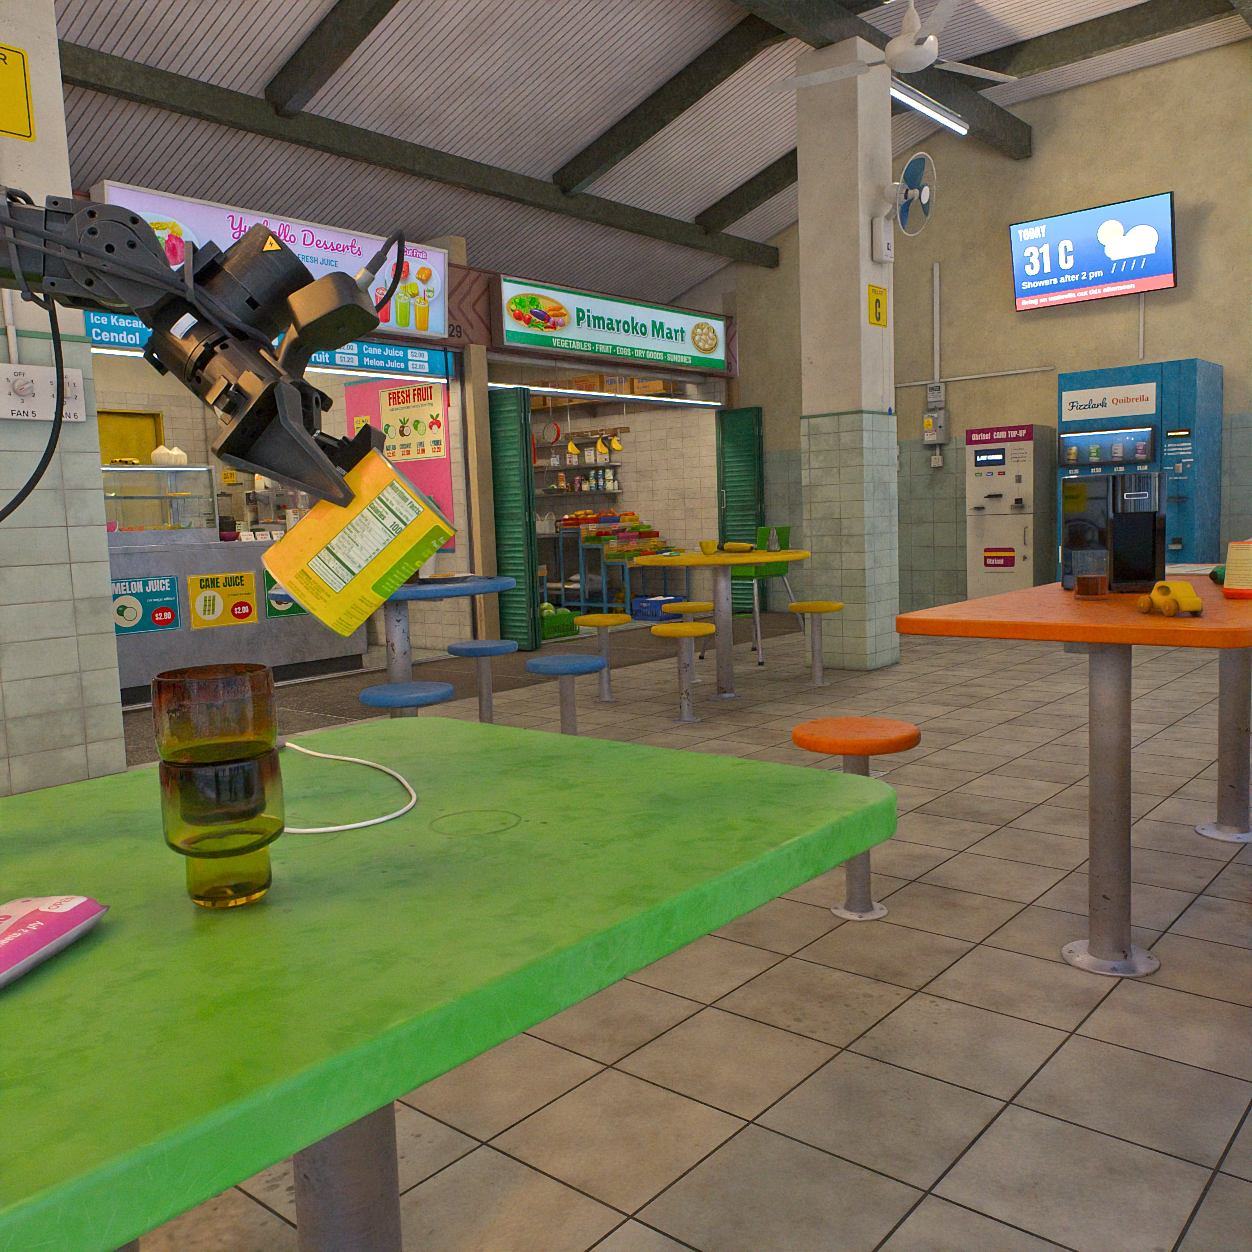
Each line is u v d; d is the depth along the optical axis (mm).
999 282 8741
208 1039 498
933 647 7469
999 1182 1603
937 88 7249
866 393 6395
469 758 1058
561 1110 1837
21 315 2929
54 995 553
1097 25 7078
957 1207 1550
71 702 3050
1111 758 2275
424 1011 518
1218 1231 1484
